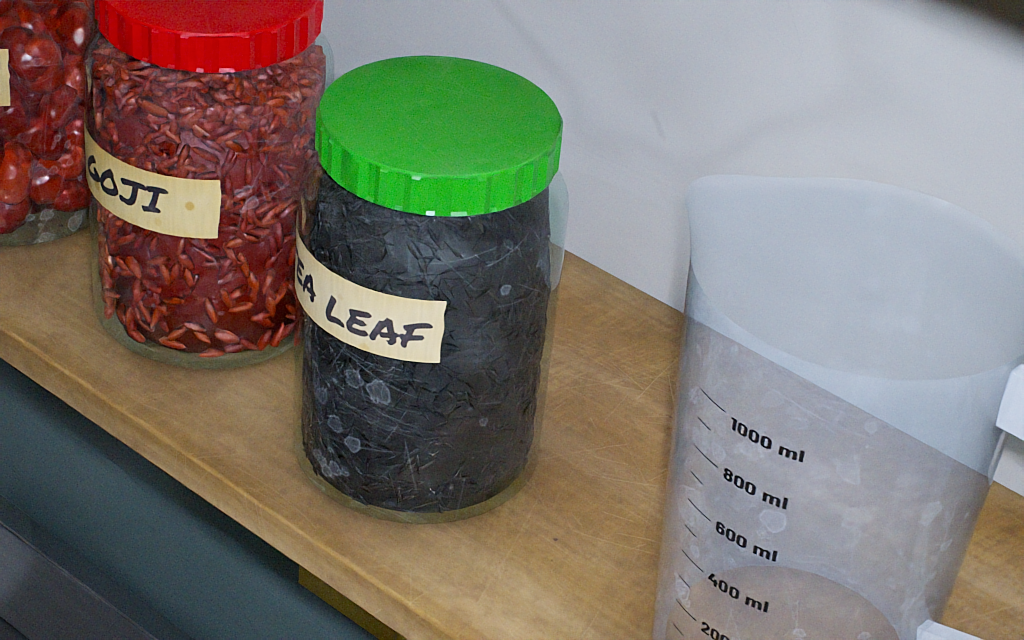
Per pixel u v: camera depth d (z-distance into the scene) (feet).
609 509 2.559
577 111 2.914
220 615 4.126
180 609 4.222
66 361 2.707
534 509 2.547
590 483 2.597
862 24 2.535
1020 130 2.448
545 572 2.455
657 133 2.831
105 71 2.553
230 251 2.617
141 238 2.620
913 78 2.518
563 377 2.773
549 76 2.923
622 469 2.625
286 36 2.495
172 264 2.642
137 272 2.654
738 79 2.699
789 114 2.667
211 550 4.048
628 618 2.403
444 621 2.373
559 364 2.796
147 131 2.543
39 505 4.443
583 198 2.976
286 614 3.961
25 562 4.418
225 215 2.599
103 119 2.581
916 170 2.570
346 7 3.147
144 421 2.621
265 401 2.675
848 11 2.541
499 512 2.536
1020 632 2.442
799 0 2.583
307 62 2.603
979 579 2.513
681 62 2.751
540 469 2.611
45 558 4.355
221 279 2.642
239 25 2.462
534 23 2.900
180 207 2.555
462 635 2.357
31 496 4.450
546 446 2.649
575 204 2.992
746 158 2.744
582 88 2.890
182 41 2.442
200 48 2.453
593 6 2.814
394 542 2.475
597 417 2.708
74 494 4.321
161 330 2.710
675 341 2.863
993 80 2.444
